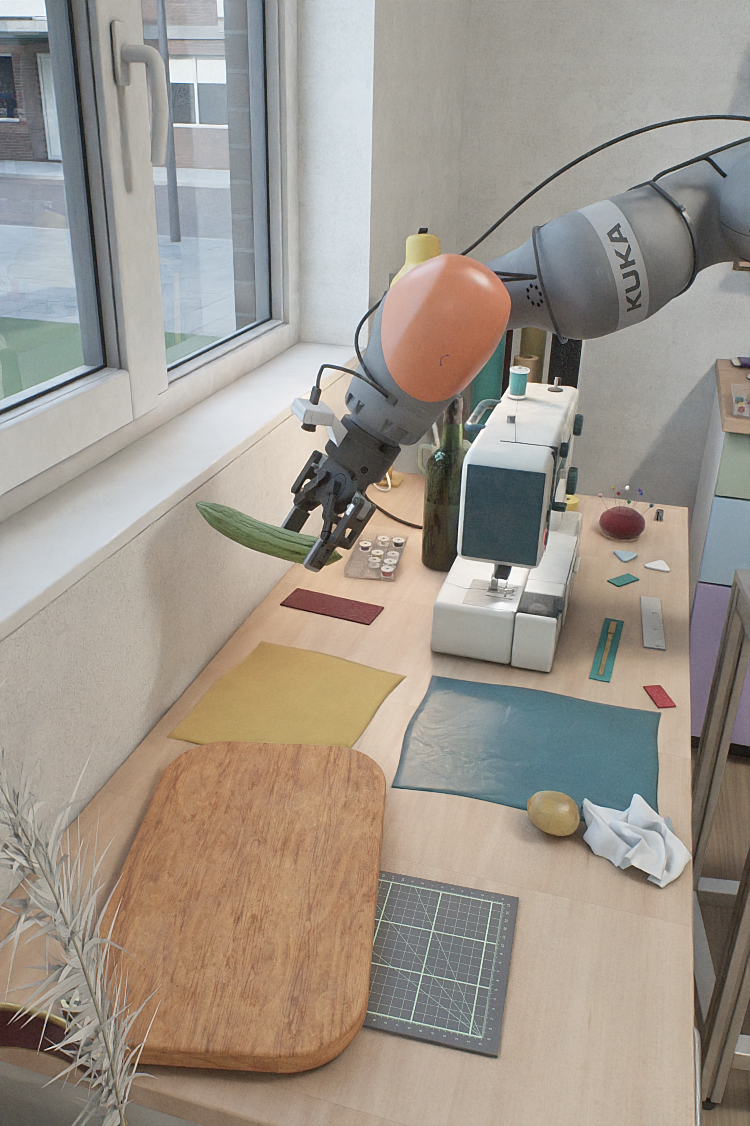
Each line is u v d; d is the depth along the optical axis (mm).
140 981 805
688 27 2170
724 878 1987
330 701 1230
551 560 1431
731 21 2142
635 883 953
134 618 1104
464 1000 820
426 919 901
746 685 2216
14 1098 828
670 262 971
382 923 895
